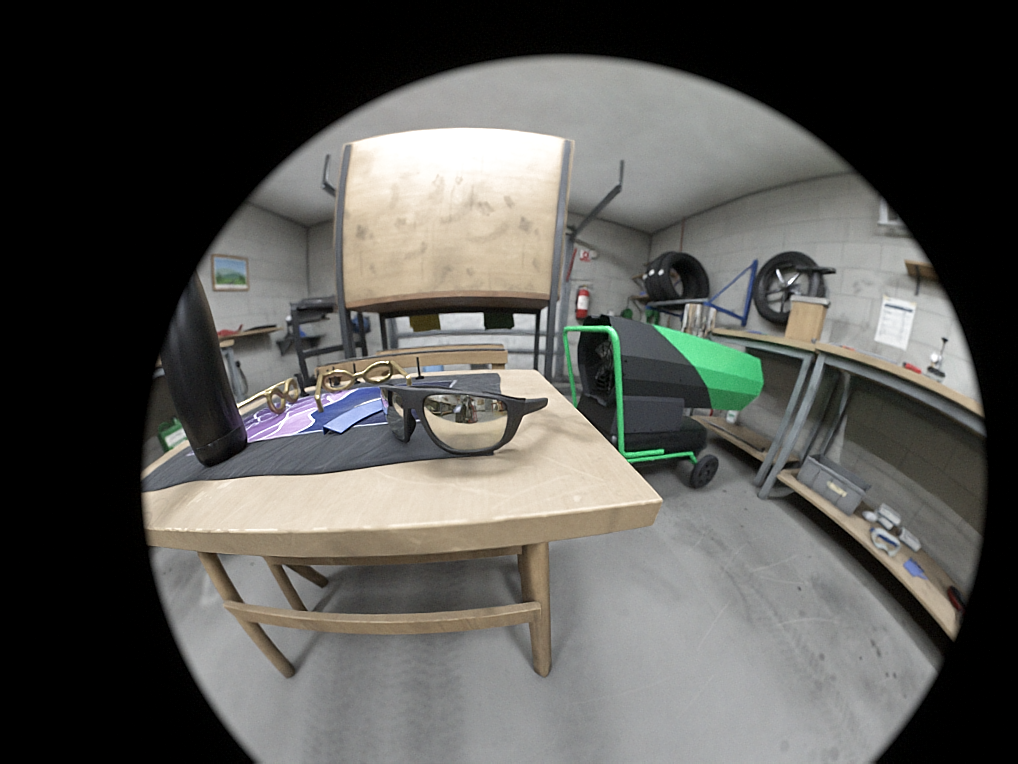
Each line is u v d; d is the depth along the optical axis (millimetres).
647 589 685
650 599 655
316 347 2138
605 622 590
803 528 958
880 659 331
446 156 585
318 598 493
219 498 89
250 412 270
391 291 930
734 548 843
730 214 1328
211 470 110
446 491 136
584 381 1097
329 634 422
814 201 635
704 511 1045
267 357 1373
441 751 286
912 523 605
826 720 265
